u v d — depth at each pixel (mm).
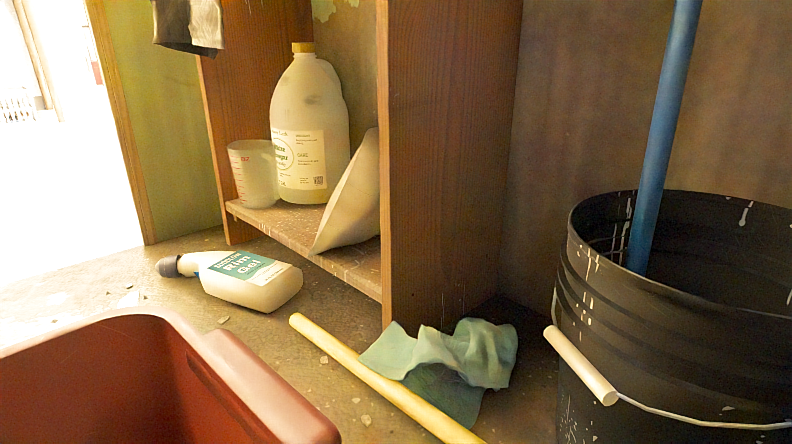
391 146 510
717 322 302
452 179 605
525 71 634
